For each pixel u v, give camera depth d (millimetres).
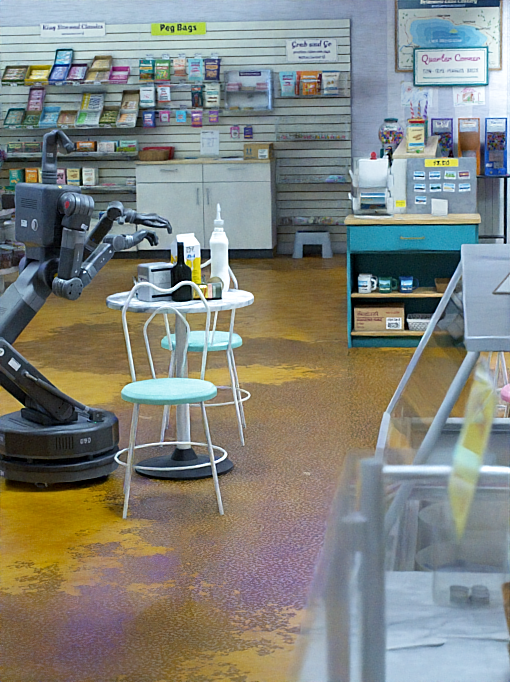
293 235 14822
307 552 5714
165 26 14639
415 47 14419
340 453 7165
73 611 5137
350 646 2601
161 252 14659
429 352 9634
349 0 14429
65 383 8893
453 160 9885
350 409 8078
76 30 14743
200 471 6805
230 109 14497
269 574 5474
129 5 14673
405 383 3819
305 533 5947
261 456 7137
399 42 14428
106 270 13887
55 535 5983
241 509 6287
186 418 6898
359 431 7589
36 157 14992
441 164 9898
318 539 5868
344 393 8476
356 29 14463
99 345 10102
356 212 14730
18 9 14801
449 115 14490
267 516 6182
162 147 14810
